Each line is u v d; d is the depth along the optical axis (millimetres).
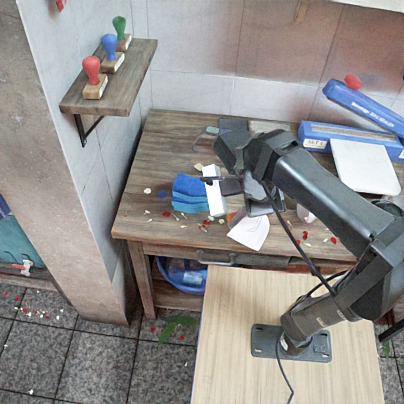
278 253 898
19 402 1212
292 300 793
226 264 937
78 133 703
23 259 1233
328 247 891
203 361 693
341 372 684
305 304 598
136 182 1009
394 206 873
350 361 700
